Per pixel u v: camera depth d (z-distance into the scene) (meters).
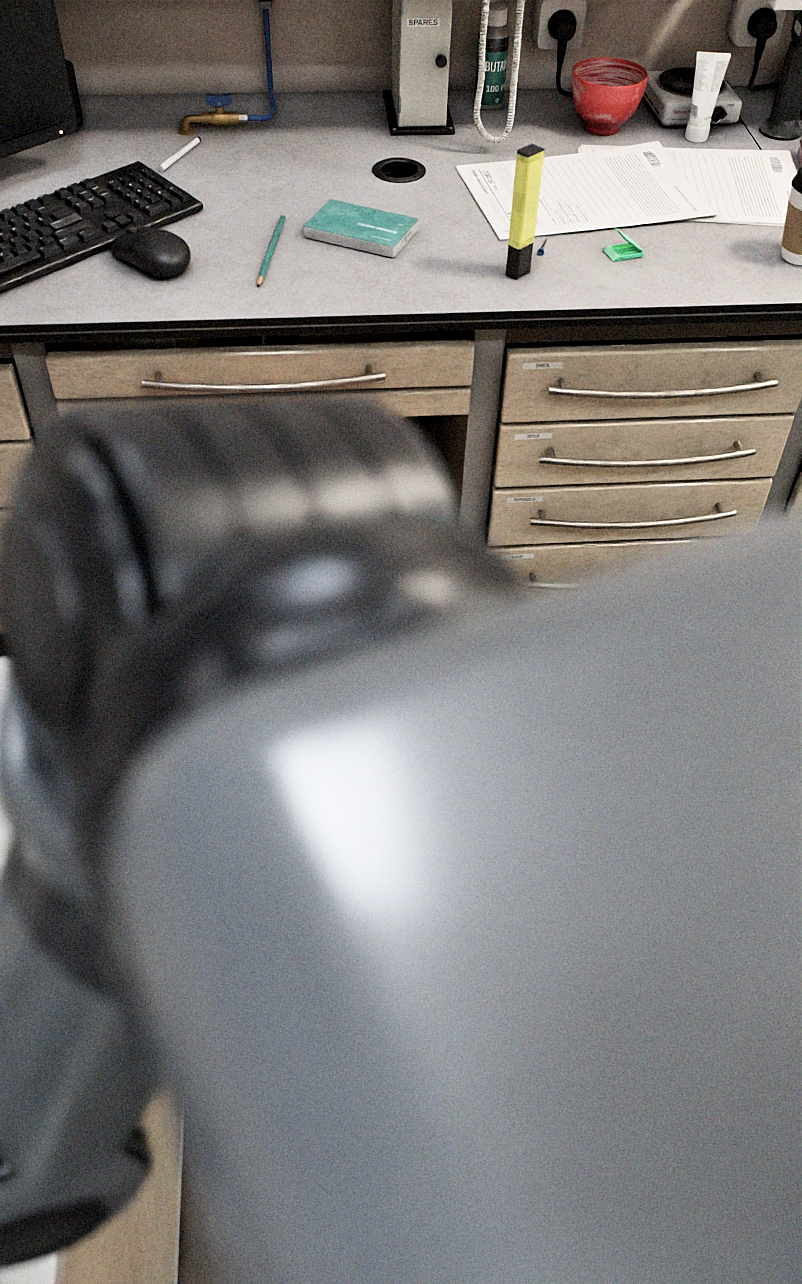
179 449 0.247
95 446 0.251
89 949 0.328
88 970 0.334
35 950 0.339
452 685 0.174
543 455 1.534
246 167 1.572
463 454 1.560
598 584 0.194
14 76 1.417
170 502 0.238
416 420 2.234
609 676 0.176
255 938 0.149
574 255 1.430
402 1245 0.124
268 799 0.160
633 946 0.145
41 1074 0.369
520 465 1.544
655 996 0.141
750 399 1.493
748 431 1.533
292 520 0.251
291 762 0.164
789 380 1.476
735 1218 0.124
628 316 1.361
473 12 1.687
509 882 0.151
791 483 1.638
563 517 1.622
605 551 1.680
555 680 0.175
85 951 0.329
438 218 1.487
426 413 1.466
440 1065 0.135
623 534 1.657
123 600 0.236
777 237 1.472
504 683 0.175
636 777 0.163
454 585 0.226
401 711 0.171
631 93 1.598
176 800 0.166
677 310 1.360
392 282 1.378
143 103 1.704
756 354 1.441
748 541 0.201
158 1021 0.161
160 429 0.251
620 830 0.157
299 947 0.146
